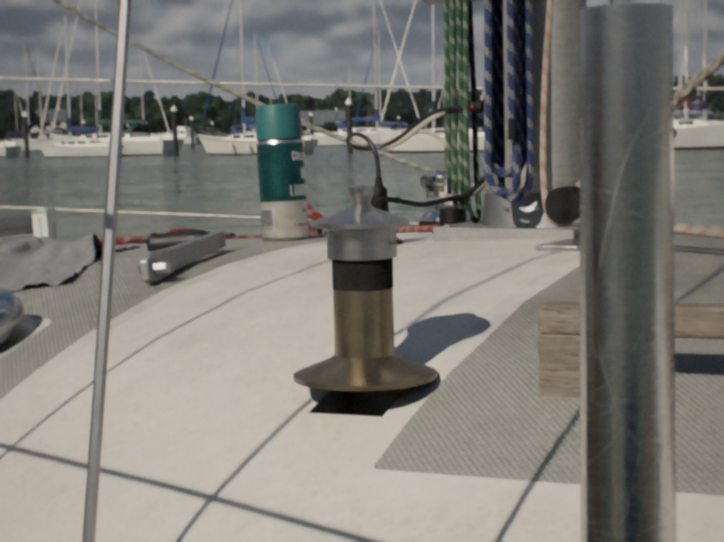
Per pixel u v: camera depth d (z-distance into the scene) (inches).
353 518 37.58
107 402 48.33
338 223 41.92
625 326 11.45
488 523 35.77
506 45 64.52
